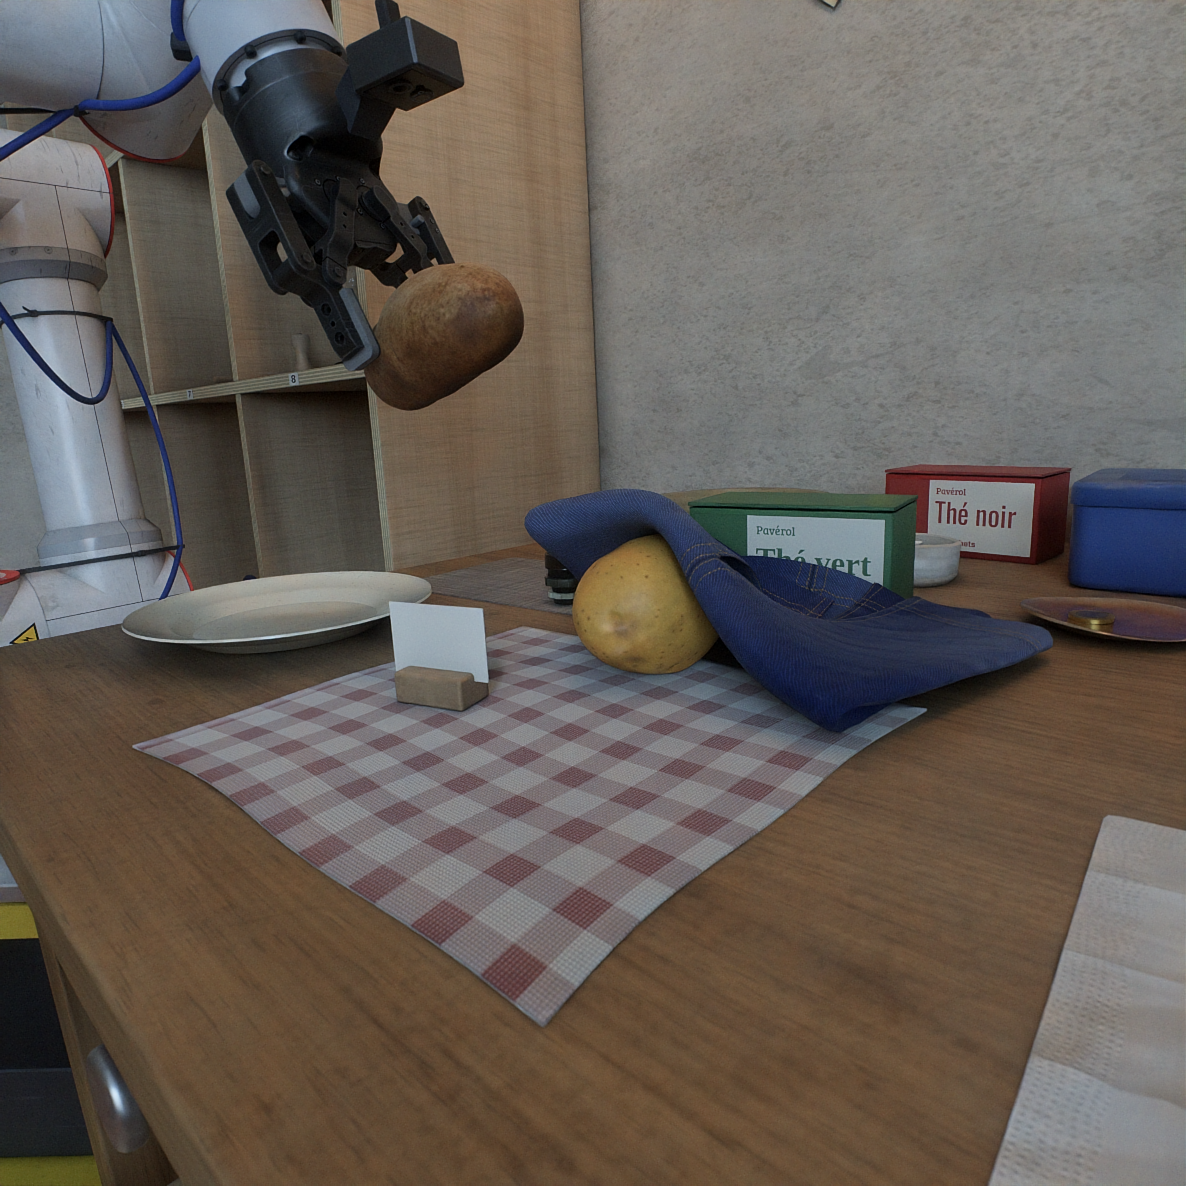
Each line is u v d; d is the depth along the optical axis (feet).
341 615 1.850
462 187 3.051
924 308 2.617
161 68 1.540
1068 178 2.262
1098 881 0.733
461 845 0.853
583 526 1.387
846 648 1.189
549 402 3.497
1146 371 2.222
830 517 1.627
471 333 1.255
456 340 1.261
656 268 3.341
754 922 0.709
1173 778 0.928
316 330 3.954
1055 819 0.853
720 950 0.674
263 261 1.304
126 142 1.690
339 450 4.122
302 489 4.006
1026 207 2.352
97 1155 1.879
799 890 0.753
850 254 2.756
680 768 1.014
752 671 1.126
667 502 1.295
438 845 0.854
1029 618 1.625
